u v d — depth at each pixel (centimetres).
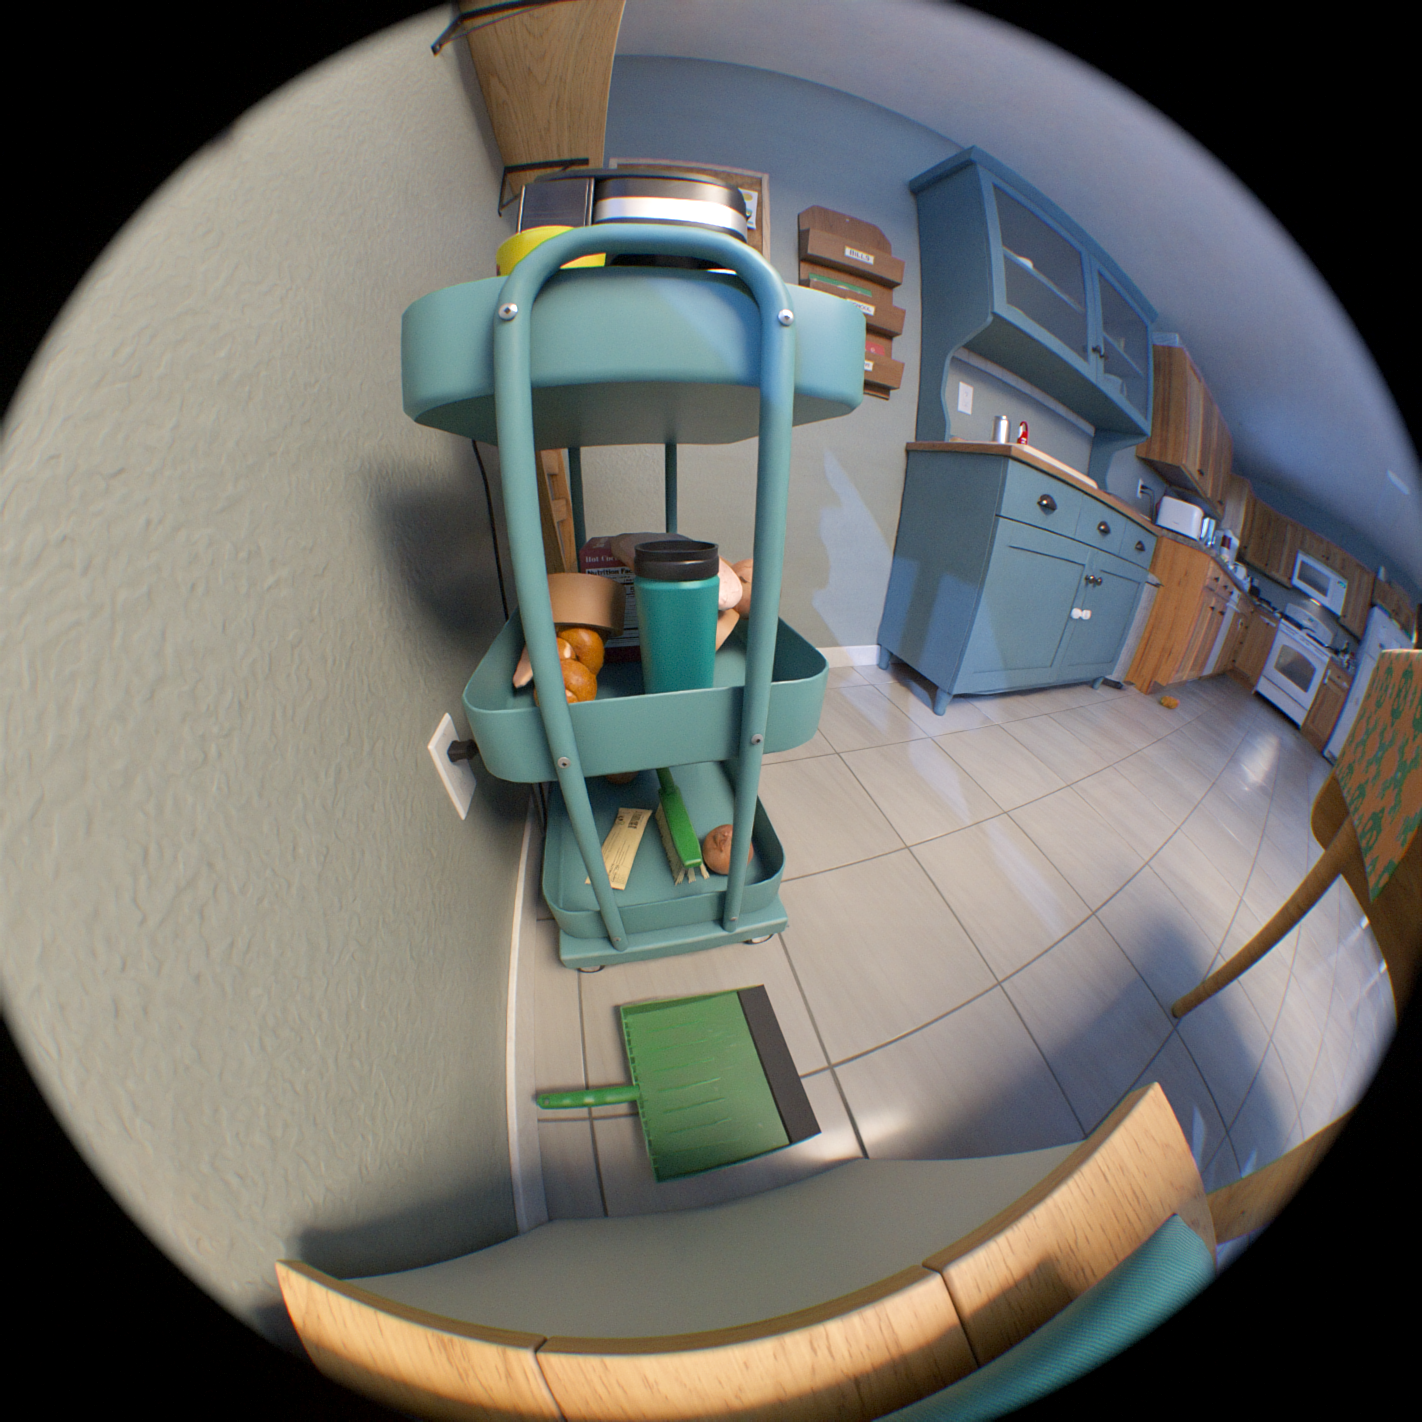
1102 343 56.2
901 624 128.7
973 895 63.2
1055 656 113.9
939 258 58.7
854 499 113.2
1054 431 105.4
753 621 26.2
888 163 38.9
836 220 56.9
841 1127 33.6
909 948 56.0
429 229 16.9
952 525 96.5
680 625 31.9
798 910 64.0
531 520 19.3
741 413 28.0
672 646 33.0
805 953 57.0
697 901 46.5
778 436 19.4
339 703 22.3
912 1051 41.3
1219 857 52.8
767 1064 41.8
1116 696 137.2
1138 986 37.4
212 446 7.5
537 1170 26.6
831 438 100.9
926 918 60.5
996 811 81.6
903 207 51.9
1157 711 126.2
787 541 117.3
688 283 14.6
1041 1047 36.1
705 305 15.6
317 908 16.3
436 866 33.9
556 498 87.0
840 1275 6.0
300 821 16.7
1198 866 53.6
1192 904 45.9
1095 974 43.1
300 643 18.0
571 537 93.3
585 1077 39.9
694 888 54.8
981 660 106.1
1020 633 104.1
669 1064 42.1
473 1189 16.3
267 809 14.1
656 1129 34.3
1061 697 133.1
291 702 17.1
